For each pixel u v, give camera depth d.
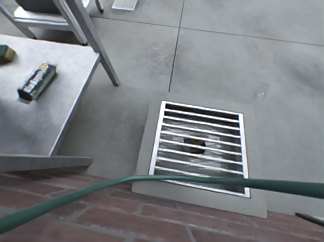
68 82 0.445
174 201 0.397
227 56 0.833
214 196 0.400
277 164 0.579
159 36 0.898
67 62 0.480
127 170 0.561
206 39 0.893
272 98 0.713
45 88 0.434
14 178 0.336
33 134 0.373
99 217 0.218
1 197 0.225
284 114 0.676
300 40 0.901
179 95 0.541
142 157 0.442
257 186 0.191
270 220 0.382
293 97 0.718
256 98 0.712
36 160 0.306
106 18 0.969
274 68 0.798
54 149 0.364
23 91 0.372
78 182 0.401
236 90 0.731
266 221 0.365
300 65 0.811
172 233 0.211
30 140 0.366
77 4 0.348
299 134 0.635
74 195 0.217
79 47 0.511
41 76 0.403
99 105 0.682
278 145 0.612
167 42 0.876
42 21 0.732
